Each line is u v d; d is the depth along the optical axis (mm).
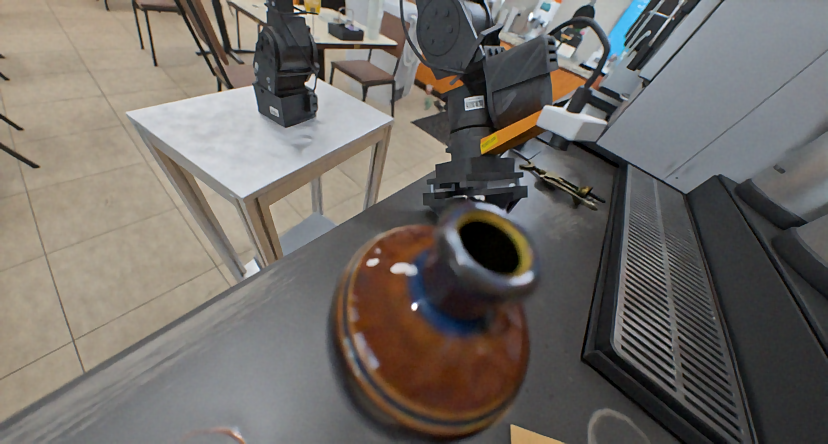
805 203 329
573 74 2153
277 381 161
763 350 223
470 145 261
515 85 219
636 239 346
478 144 259
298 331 185
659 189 502
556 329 244
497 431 173
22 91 1430
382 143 709
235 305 185
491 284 64
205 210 638
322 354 179
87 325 800
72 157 1216
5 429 116
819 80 361
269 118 528
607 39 153
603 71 2067
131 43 2162
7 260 853
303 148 489
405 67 2504
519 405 189
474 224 89
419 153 2118
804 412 173
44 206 1018
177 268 1001
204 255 1066
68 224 997
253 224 421
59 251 921
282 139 491
